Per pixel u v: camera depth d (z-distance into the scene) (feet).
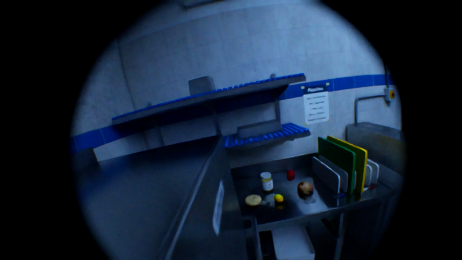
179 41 3.245
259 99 3.711
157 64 3.391
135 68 3.394
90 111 2.348
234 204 1.914
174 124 3.866
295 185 3.545
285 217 2.680
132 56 3.296
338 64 3.446
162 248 0.424
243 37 3.257
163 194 0.747
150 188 0.843
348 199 2.695
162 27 3.119
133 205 0.691
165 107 2.706
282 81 2.604
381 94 3.602
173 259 0.410
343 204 2.562
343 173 2.814
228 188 1.694
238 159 4.206
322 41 3.277
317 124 3.931
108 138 2.733
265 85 2.622
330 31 3.189
